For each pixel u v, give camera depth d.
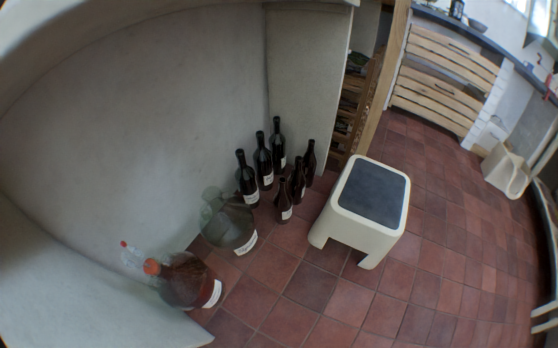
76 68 0.147
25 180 0.100
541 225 0.517
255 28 0.495
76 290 0.132
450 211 0.740
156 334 0.230
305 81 0.591
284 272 0.603
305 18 0.430
